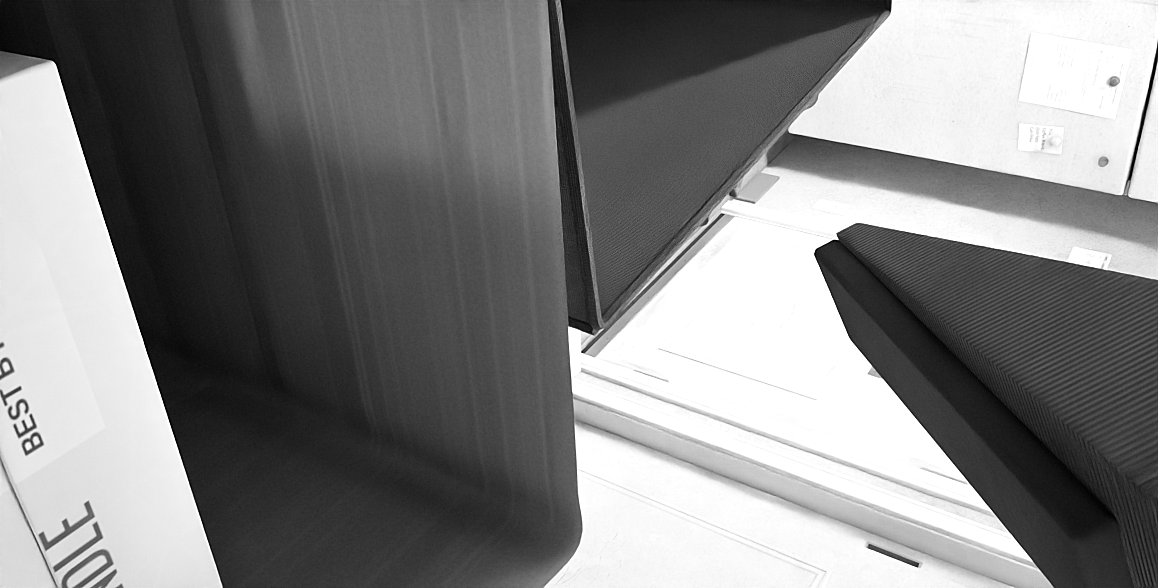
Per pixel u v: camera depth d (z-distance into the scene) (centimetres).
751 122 51.7
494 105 29.4
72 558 24.5
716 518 240.5
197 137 38.6
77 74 41.4
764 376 277.7
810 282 314.5
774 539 233.9
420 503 39.2
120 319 24.0
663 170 48.9
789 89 54.1
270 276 40.3
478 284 33.5
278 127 35.6
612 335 298.5
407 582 35.7
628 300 41.4
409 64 30.6
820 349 286.3
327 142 34.5
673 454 264.2
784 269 321.6
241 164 37.8
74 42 40.4
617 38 61.5
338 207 35.8
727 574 226.6
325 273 38.1
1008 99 312.3
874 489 238.3
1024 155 318.3
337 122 33.7
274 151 36.3
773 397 270.6
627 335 298.6
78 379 23.5
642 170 49.1
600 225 45.7
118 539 25.6
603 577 228.5
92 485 24.5
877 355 6.6
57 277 22.4
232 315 43.3
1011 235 327.7
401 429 40.1
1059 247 319.8
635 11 64.5
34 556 23.6
